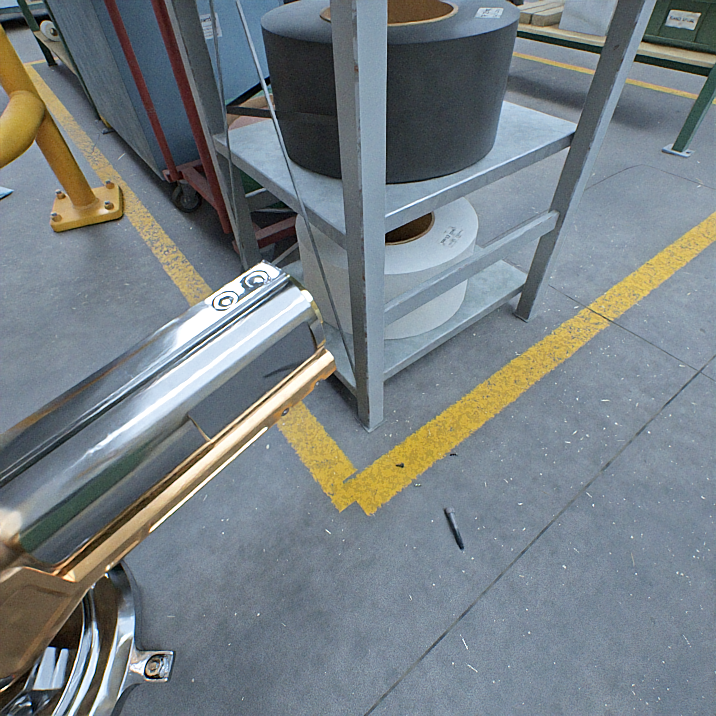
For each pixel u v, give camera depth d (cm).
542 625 64.3
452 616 65.4
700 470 80.0
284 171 69.6
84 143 197.6
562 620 64.6
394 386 95.7
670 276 118.4
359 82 40.2
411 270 78.8
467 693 59.2
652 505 75.9
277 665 62.0
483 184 69.0
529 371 97.2
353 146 45.3
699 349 100.2
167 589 69.3
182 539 74.6
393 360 87.9
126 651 59.0
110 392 46.9
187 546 73.7
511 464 82.1
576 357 99.7
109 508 46.9
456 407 91.3
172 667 59.4
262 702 59.3
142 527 51.2
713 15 153.9
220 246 136.0
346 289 83.8
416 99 56.7
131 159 183.7
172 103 135.3
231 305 54.4
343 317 90.4
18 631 45.5
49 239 142.3
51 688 53.5
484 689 59.4
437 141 61.7
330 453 84.9
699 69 157.0
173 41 80.9
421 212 63.5
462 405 91.6
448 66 54.7
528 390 93.7
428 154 62.7
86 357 105.0
